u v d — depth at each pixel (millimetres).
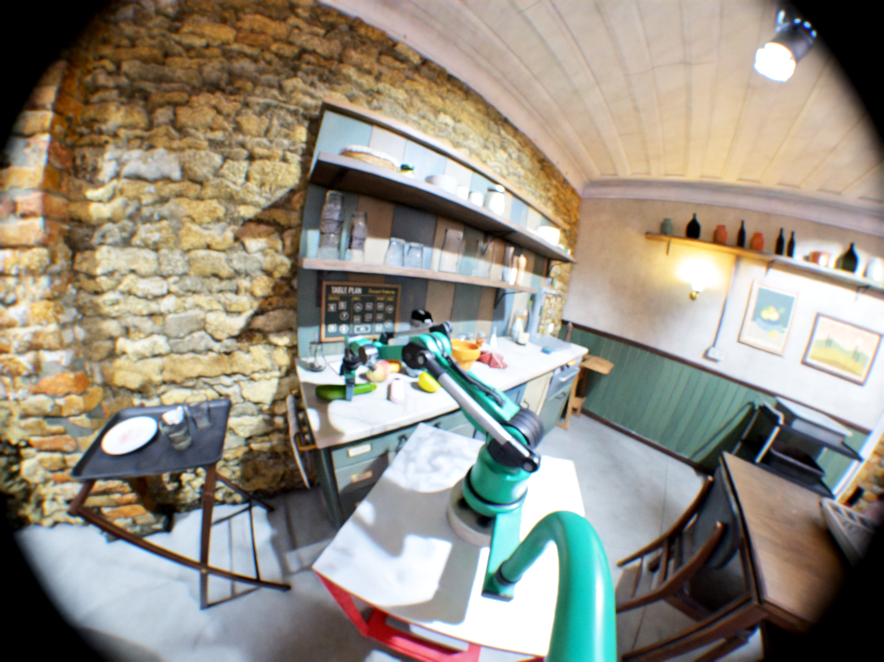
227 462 743
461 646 348
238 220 590
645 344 1821
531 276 1745
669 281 1596
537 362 1249
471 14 515
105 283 310
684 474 1279
